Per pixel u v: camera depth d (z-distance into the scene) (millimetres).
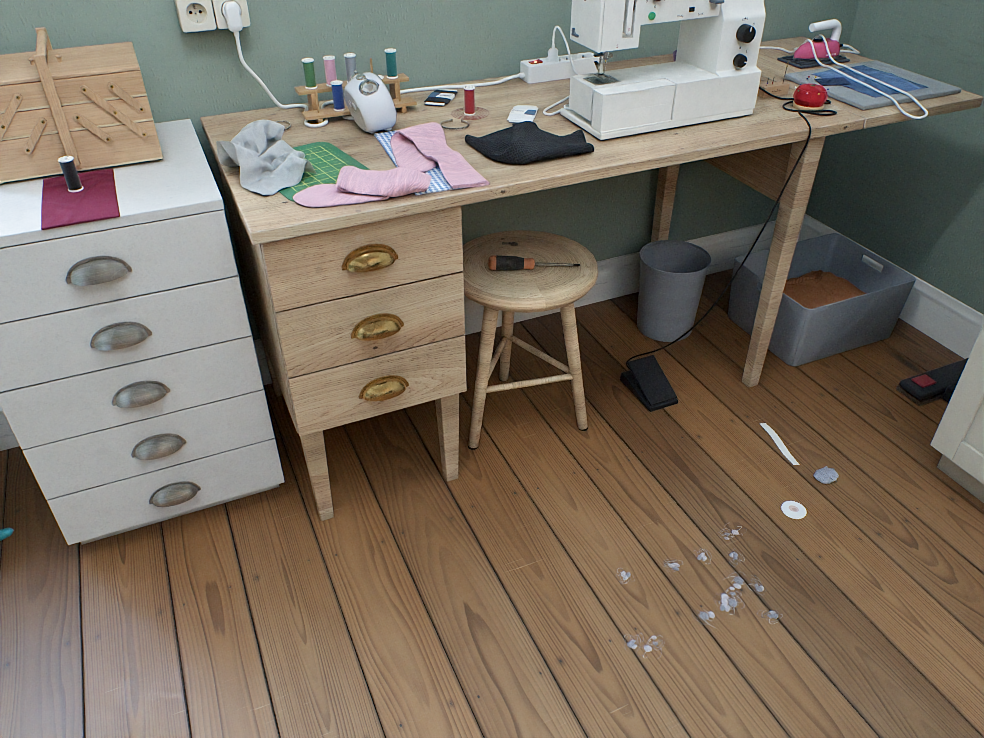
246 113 1713
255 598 1579
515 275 1722
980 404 1683
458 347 1589
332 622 1533
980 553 1668
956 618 1540
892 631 1515
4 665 1459
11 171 1396
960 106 1783
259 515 1759
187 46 1629
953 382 2092
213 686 1425
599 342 2305
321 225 1298
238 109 1738
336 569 1637
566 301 1658
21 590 1596
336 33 1735
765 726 1362
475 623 1531
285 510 1771
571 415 2037
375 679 1435
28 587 1602
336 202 1330
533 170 1455
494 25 1873
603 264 2418
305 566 1644
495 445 1951
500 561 1653
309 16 1694
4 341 1338
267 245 1301
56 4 1498
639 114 1574
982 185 2075
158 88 1649
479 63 1909
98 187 1391
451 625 1527
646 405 2053
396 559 1658
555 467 1882
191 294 1430
